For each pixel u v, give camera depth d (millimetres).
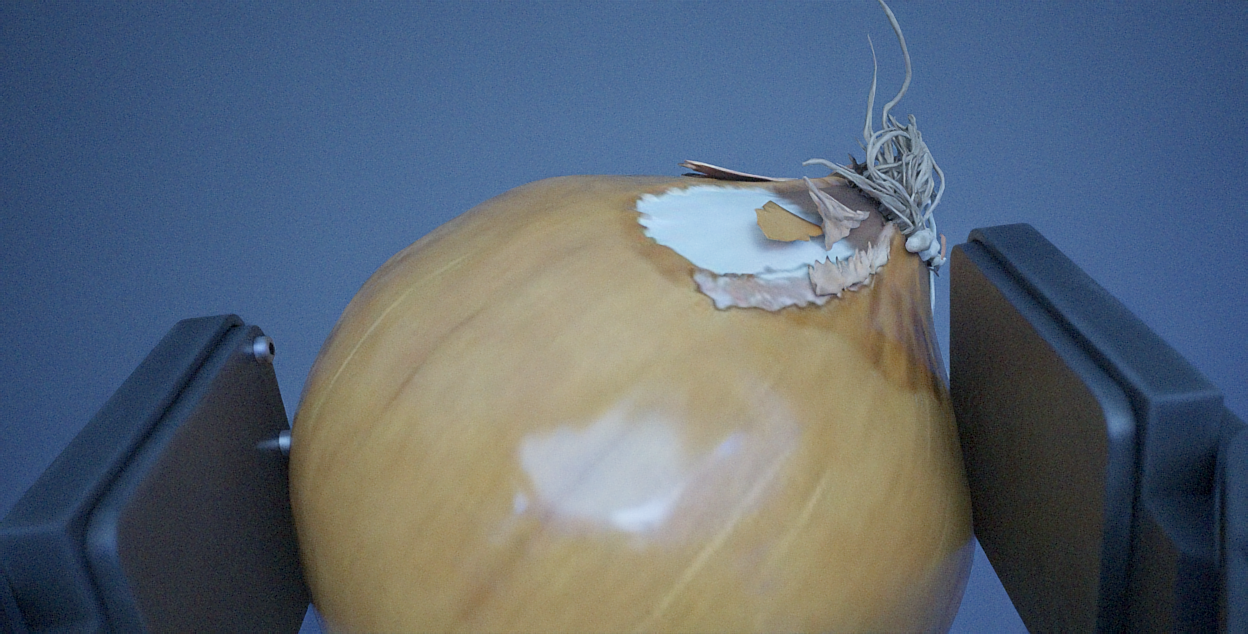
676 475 90
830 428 96
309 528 102
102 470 80
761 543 91
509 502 90
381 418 96
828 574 94
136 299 246
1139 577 79
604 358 93
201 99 253
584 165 252
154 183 250
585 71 255
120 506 78
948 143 255
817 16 258
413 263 108
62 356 244
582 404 91
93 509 78
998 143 255
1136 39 259
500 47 256
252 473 103
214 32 255
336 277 247
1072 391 82
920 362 111
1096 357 82
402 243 249
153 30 255
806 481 93
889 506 98
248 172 251
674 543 89
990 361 101
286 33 255
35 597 76
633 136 253
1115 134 256
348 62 255
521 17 257
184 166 250
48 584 75
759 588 91
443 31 256
